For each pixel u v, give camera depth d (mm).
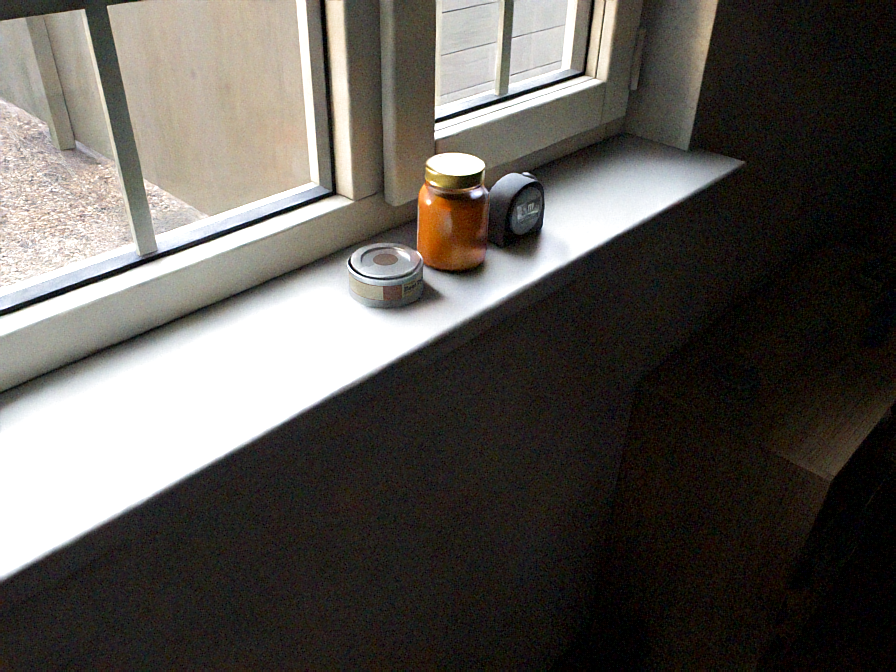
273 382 640
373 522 898
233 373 649
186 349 676
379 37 750
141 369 650
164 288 689
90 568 621
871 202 2003
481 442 1008
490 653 1339
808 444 1195
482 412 978
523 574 1301
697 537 1357
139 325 686
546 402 1100
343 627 945
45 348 630
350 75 743
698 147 1122
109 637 667
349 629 957
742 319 1487
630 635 1329
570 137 1060
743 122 1203
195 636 750
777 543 1241
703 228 1259
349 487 835
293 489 767
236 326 707
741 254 1443
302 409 613
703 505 1318
